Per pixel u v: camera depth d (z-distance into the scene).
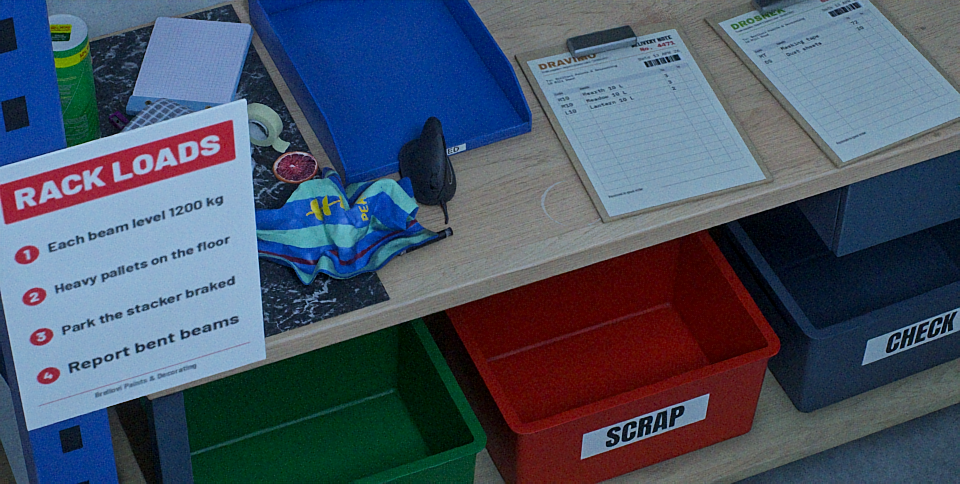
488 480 3.502
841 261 3.809
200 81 3.078
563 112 3.058
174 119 1.790
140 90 3.066
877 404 3.612
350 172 2.980
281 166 2.984
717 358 3.621
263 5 3.171
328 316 2.814
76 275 1.858
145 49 3.137
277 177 2.970
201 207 1.864
